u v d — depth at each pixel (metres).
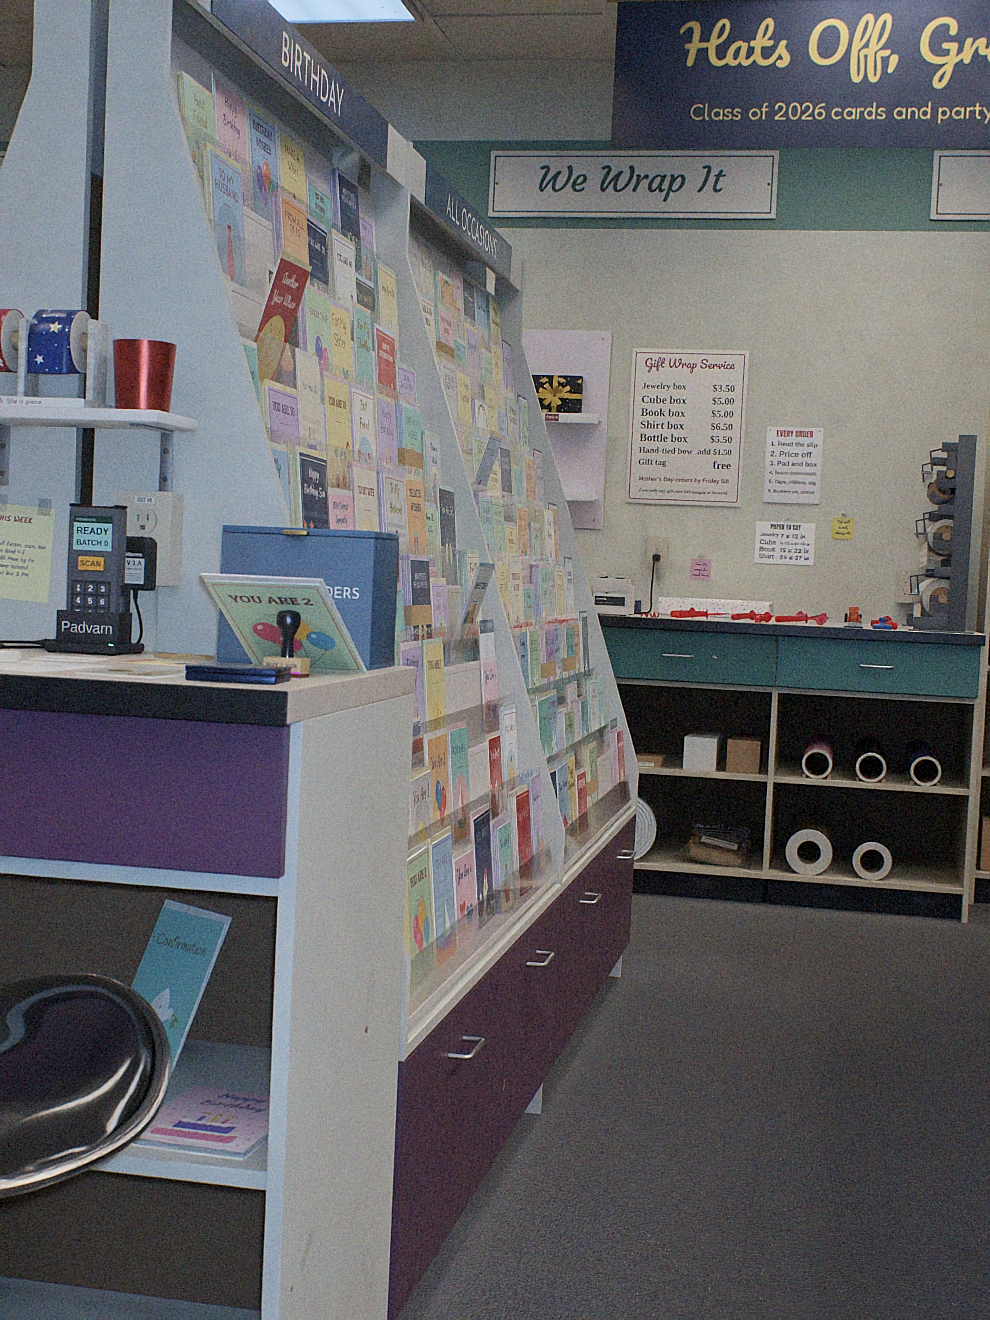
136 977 2.157
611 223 6.403
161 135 2.182
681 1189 3.000
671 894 5.766
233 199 2.454
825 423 6.283
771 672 5.598
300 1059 1.742
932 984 4.648
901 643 5.515
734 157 6.294
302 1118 1.760
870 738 6.129
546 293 6.460
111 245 2.200
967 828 5.518
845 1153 3.231
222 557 2.024
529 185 6.443
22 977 2.230
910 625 6.178
